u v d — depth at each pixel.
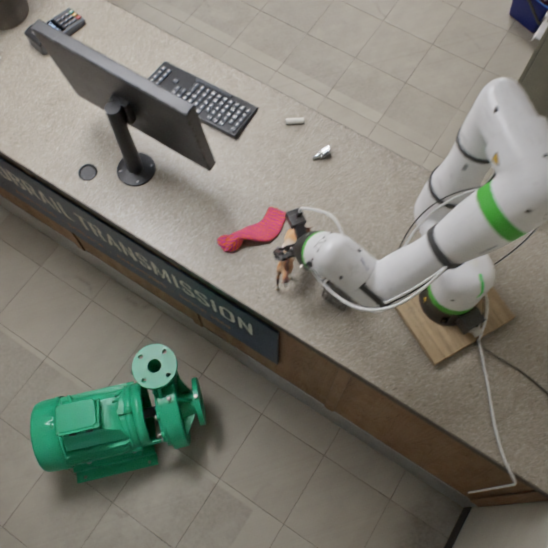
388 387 1.613
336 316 1.690
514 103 1.151
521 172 1.109
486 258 1.471
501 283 1.725
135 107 1.610
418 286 1.291
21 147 1.907
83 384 2.568
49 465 2.210
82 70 1.597
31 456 2.457
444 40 3.272
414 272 1.296
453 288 1.477
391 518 2.362
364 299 1.372
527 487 1.674
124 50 2.054
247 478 2.421
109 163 1.883
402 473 2.426
